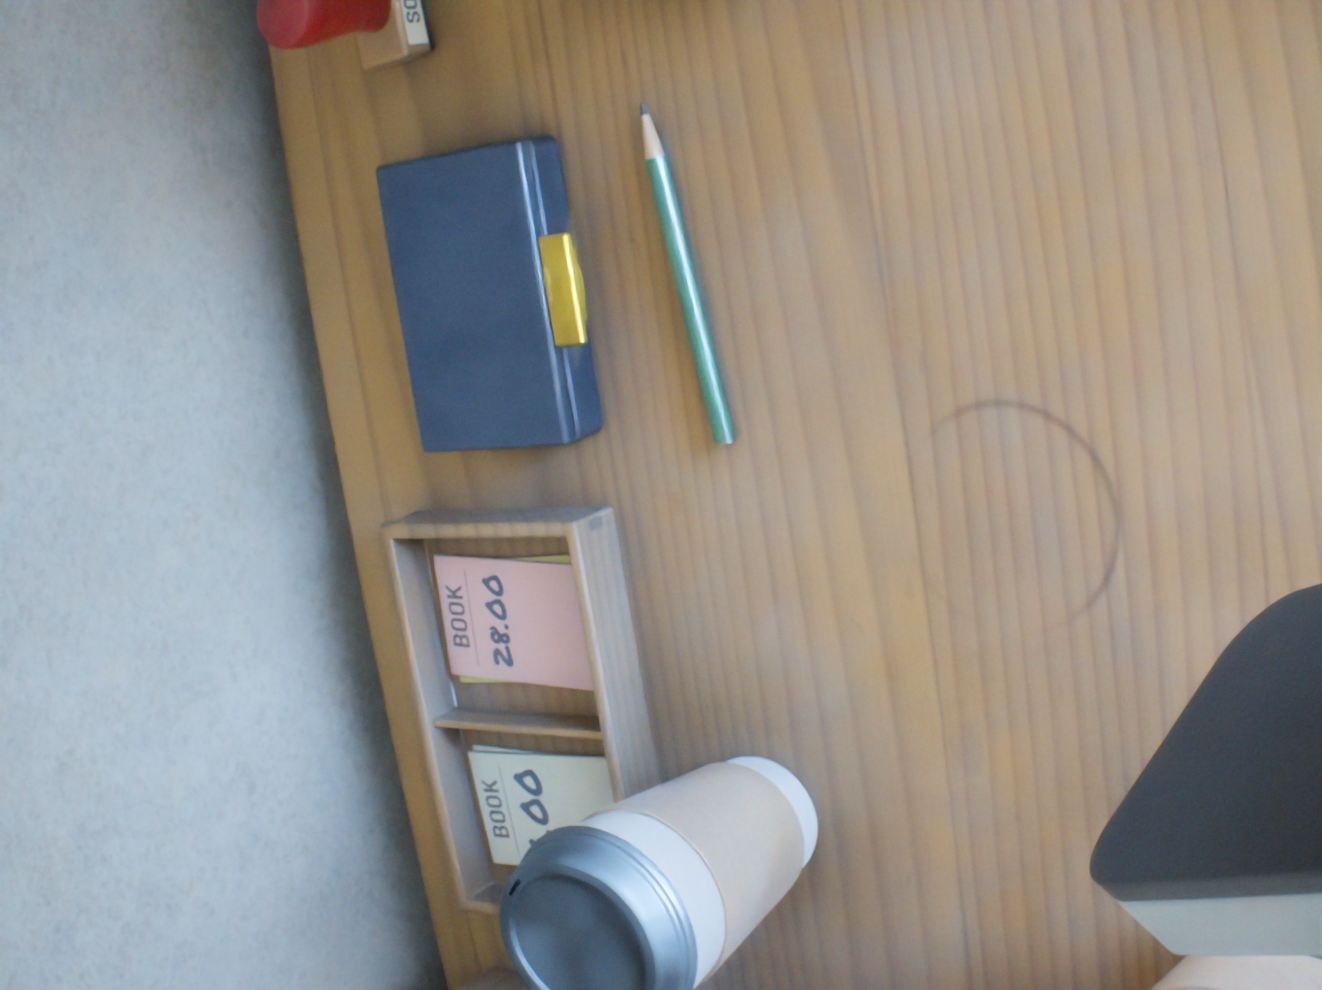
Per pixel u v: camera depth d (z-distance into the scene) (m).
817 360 0.561
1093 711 0.538
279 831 0.686
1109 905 0.550
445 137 0.620
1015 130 0.506
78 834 0.605
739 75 0.551
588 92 0.583
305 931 0.694
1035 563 0.537
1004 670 0.551
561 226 0.594
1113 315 0.504
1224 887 0.087
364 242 0.652
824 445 0.567
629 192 0.584
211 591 0.662
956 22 0.508
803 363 0.564
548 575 0.631
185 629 0.651
